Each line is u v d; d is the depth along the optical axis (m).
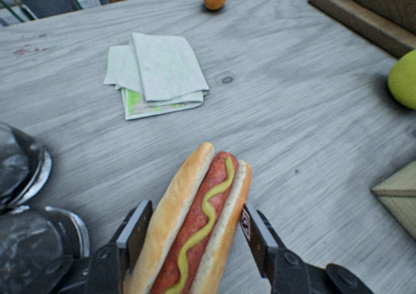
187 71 0.179
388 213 0.134
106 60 0.211
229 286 0.110
